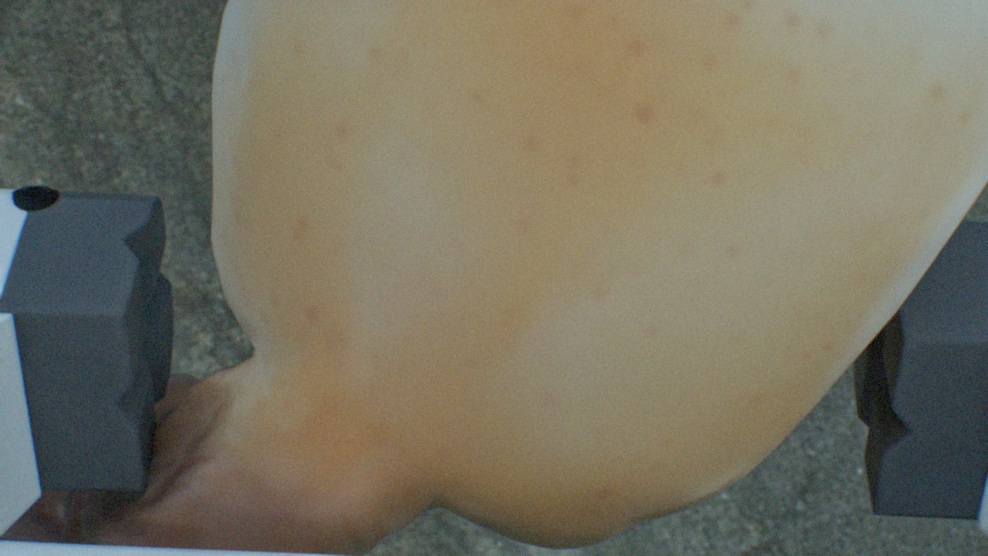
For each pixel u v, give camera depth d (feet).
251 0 0.458
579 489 0.474
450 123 0.428
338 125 0.442
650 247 0.429
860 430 1.605
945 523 1.596
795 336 0.448
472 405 0.459
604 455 0.465
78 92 1.610
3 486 0.524
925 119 0.423
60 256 0.521
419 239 0.442
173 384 0.666
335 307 0.461
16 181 1.594
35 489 0.537
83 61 1.615
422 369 0.459
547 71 0.418
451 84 0.425
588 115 0.419
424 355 0.457
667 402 0.455
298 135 0.450
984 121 0.432
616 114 0.417
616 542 1.576
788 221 0.427
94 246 0.525
